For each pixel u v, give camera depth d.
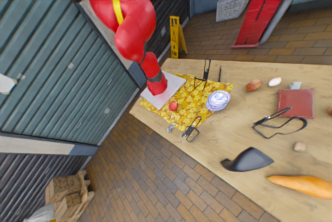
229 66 0.500
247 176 0.339
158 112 0.629
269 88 0.390
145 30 0.359
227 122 0.422
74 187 1.681
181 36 1.507
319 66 0.341
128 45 0.355
